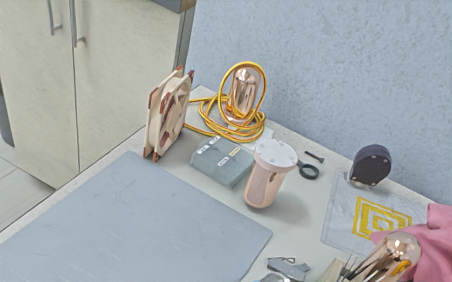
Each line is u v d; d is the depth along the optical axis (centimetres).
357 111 78.3
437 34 65.4
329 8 69.7
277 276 46.5
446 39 65.3
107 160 66.7
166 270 55.4
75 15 97.2
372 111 76.9
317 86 78.9
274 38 77.1
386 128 77.7
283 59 78.8
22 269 51.1
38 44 112.9
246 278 57.6
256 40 79.0
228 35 81.1
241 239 61.8
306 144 81.2
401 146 78.4
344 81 75.9
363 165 71.4
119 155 68.0
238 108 77.1
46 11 104.4
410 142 77.2
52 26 102.3
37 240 54.2
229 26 79.8
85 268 53.0
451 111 70.8
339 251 64.7
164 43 93.5
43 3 103.3
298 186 72.7
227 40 81.8
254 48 80.2
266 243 62.6
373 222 70.6
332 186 74.5
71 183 61.9
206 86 90.9
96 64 107.3
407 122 75.2
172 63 95.9
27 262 51.8
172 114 65.6
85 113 121.3
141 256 56.0
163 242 58.3
